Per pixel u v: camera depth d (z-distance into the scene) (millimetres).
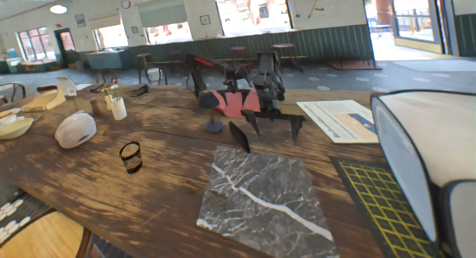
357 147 527
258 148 579
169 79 3168
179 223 391
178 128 757
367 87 1864
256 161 526
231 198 427
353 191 404
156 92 1231
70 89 1061
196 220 392
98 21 5141
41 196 521
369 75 2155
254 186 449
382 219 346
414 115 349
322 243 323
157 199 453
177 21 4020
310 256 308
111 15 4882
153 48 4473
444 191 245
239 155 558
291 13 3064
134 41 4711
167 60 4351
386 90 1750
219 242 347
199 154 589
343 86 1963
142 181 514
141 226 395
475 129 297
